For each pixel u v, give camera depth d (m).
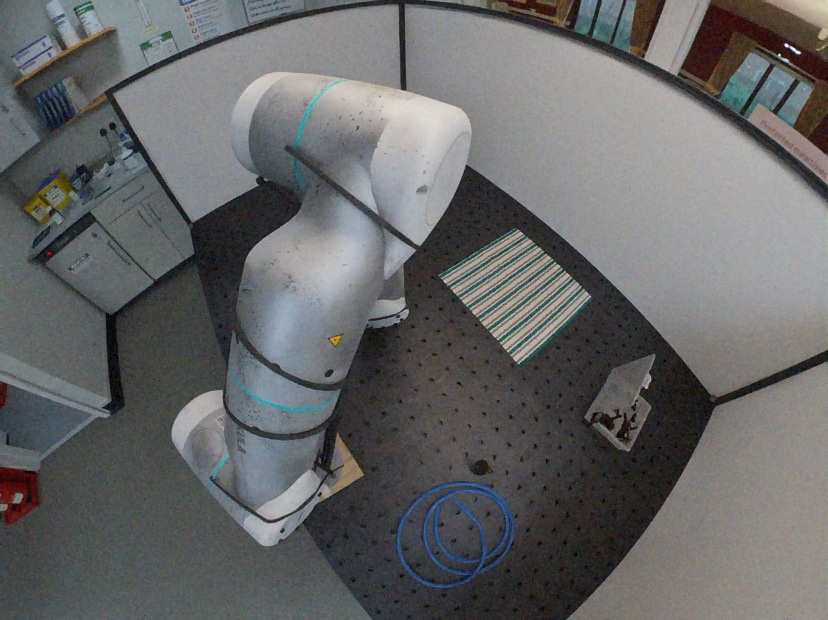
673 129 0.481
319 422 0.234
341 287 0.179
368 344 0.821
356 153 0.159
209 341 1.653
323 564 1.050
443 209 0.220
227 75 0.778
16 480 0.894
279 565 1.030
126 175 1.220
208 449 0.280
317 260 0.173
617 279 0.888
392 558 0.537
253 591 0.940
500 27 0.683
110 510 1.036
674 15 0.372
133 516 1.048
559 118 0.751
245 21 1.320
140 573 0.877
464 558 0.533
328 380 0.212
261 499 0.248
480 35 0.760
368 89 0.161
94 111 1.075
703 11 0.319
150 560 0.933
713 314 0.597
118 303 1.674
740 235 0.447
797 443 0.272
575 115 0.699
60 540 0.844
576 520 0.555
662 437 0.636
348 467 0.642
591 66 0.558
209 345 1.639
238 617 0.850
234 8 1.205
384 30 0.966
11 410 1.235
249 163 0.206
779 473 0.272
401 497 0.616
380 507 0.603
